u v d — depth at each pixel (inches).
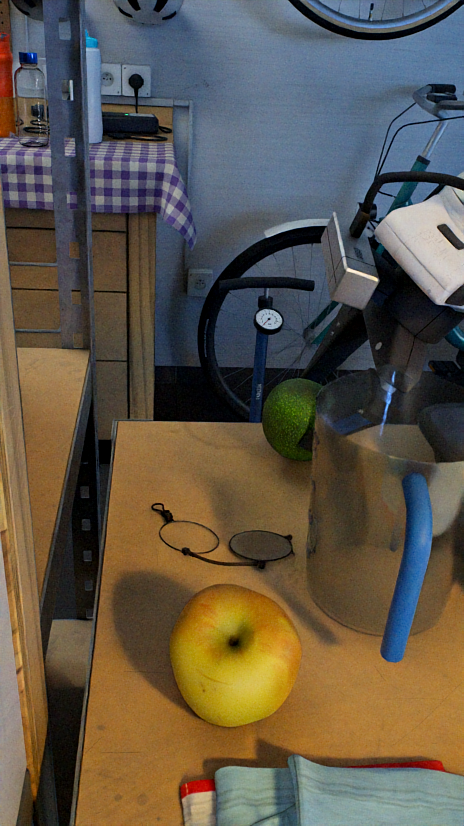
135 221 73.12
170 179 68.99
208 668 14.16
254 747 15.14
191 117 89.02
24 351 30.96
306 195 95.55
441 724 15.92
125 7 77.28
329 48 87.25
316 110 90.54
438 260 17.20
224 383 91.52
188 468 24.01
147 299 77.22
